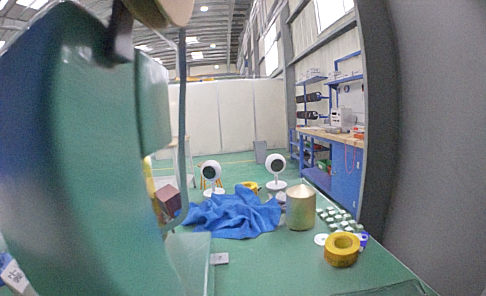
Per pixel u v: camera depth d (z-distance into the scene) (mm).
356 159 1442
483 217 170
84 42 55
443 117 274
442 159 285
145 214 127
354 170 1479
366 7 325
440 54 244
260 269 276
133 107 124
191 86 4557
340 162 1690
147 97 152
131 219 104
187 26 11225
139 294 81
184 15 143
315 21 2989
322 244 325
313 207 379
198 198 561
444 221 269
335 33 2415
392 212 444
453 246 230
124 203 99
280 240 353
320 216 420
